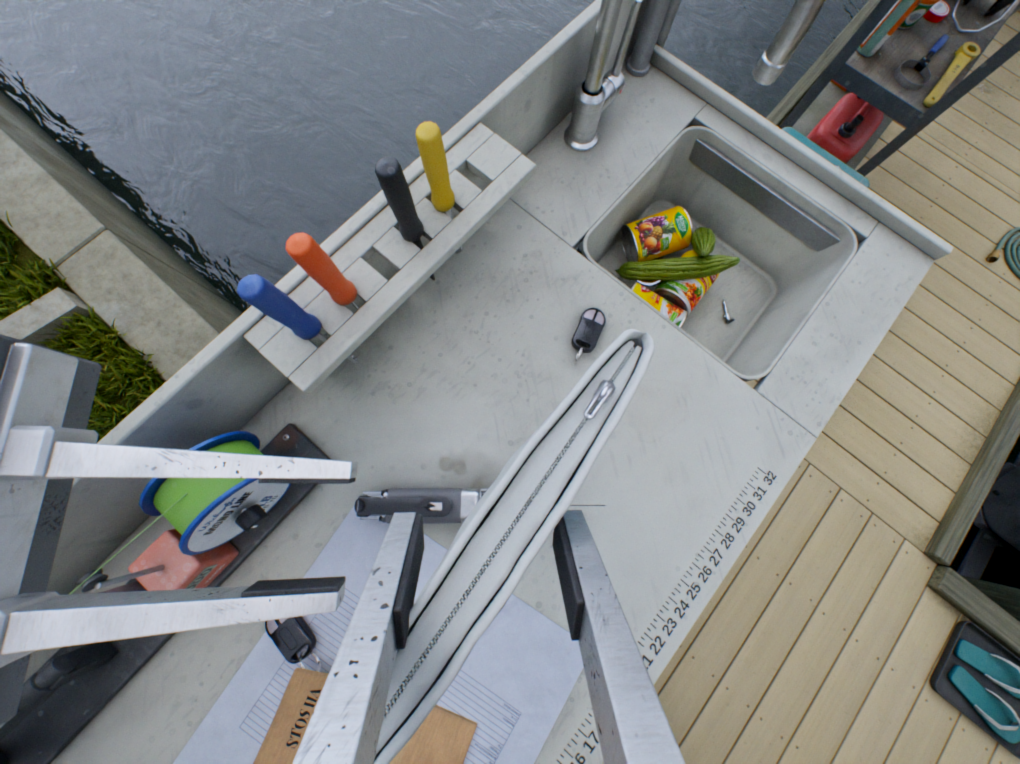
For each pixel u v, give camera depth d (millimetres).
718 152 638
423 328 531
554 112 579
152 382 1509
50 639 121
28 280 1524
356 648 80
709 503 495
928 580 1355
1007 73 1877
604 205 585
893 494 1408
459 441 500
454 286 546
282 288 398
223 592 141
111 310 1584
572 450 117
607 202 587
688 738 1215
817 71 1772
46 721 407
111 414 1483
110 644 422
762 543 1352
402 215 378
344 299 389
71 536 389
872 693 1264
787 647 1283
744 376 535
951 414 1484
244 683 431
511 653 448
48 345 1521
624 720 70
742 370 611
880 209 584
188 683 430
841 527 1375
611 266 741
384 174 328
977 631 1308
